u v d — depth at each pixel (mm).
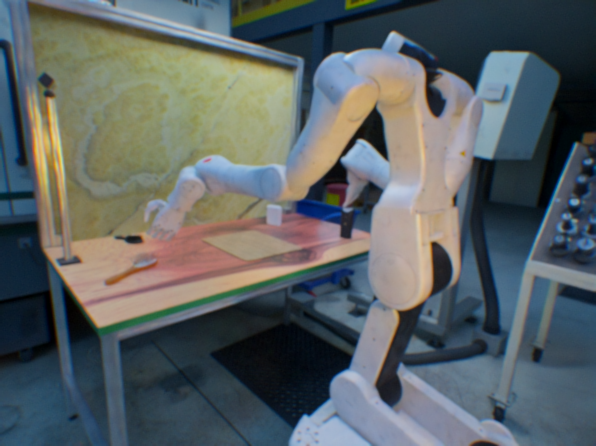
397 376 1053
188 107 1542
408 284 814
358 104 683
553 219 1440
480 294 2938
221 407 1560
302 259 1289
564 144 7347
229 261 1227
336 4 4259
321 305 2585
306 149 733
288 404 1594
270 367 1836
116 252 1255
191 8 1848
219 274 1107
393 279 842
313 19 4543
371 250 879
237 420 1493
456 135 952
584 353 2143
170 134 1513
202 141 1620
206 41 1495
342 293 2811
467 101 928
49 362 1795
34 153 1176
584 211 1396
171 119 1502
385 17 4227
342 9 4207
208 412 1528
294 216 2008
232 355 1920
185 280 1047
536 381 1856
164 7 1757
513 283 3225
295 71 1884
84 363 1802
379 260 865
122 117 1371
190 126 1566
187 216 1648
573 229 1356
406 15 4125
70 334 2049
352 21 4369
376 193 7207
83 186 1329
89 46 1250
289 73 1877
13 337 1678
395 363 1006
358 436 974
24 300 1677
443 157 853
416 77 737
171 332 2127
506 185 8230
